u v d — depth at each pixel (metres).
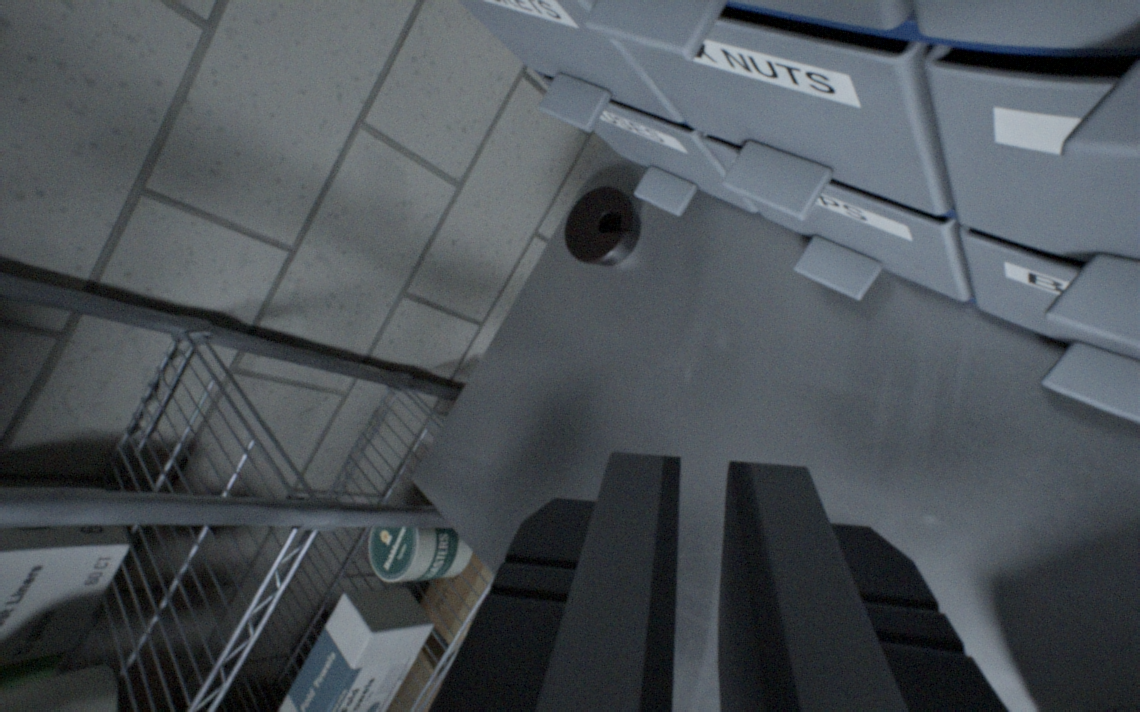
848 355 0.388
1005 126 0.176
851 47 0.184
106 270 0.803
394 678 0.964
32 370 0.810
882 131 0.217
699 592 0.410
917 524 0.350
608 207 0.483
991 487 0.336
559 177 1.205
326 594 1.362
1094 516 0.314
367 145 0.936
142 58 0.727
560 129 1.151
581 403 0.492
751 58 0.220
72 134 0.723
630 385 0.470
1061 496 0.321
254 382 1.006
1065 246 0.225
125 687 1.147
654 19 0.191
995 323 0.349
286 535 1.207
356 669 0.891
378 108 0.920
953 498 0.344
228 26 0.761
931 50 0.172
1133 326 0.209
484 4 0.340
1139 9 0.131
